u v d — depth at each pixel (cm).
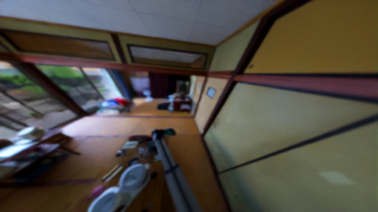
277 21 55.6
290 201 43.8
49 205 81.3
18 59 126.2
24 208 78.5
